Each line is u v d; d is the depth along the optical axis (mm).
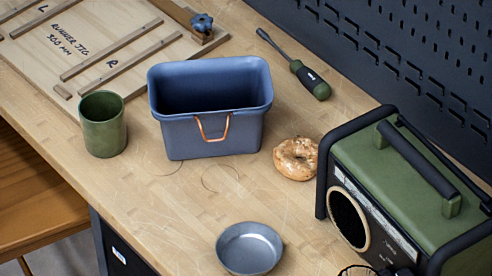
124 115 2075
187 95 2110
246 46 2311
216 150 2092
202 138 2065
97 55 2257
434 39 1975
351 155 1850
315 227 1996
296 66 2237
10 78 2257
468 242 1717
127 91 2202
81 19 2345
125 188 2061
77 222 2663
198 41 2285
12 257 2667
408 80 2231
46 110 2195
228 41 2322
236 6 2395
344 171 1846
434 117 2084
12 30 2326
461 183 1808
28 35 2315
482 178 2060
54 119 2179
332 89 2226
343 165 1852
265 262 1931
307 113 2183
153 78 2061
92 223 2159
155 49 2267
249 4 2388
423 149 1858
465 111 2004
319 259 1949
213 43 2295
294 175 2053
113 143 2085
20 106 2204
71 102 2184
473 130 2004
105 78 2212
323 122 2166
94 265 3139
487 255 1796
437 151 1830
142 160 2106
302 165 2056
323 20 2209
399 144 1799
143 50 2280
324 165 1896
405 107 2139
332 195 1919
